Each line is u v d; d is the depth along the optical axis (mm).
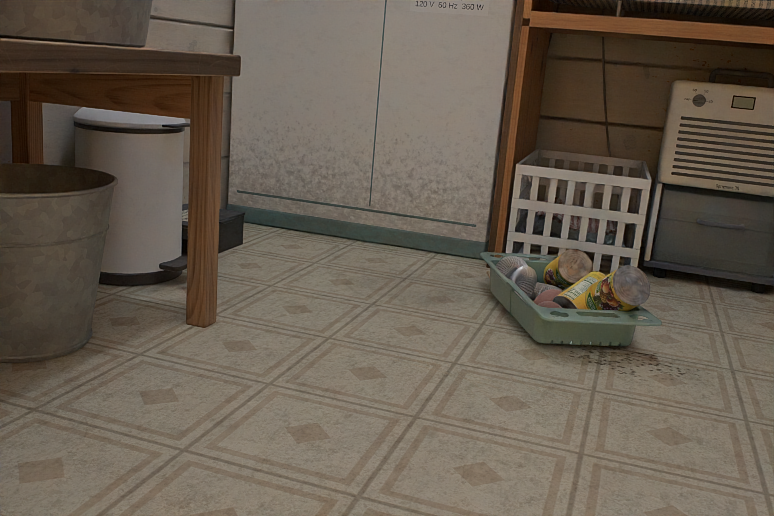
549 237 1851
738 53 2148
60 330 1161
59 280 1128
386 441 1006
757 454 1053
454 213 2015
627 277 1385
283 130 2123
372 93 2019
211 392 1106
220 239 1861
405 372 1238
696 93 1850
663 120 2249
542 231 1913
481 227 1999
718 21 2147
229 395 1101
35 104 1400
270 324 1405
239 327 1376
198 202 1306
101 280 1546
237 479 886
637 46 2229
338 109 2058
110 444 938
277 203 2175
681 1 1747
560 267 1613
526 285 1587
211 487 865
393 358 1293
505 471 955
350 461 948
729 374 1347
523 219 2121
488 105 1928
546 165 2385
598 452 1023
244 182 2195
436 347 1361
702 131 1863
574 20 1753
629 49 2238
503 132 1859
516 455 998
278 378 1174
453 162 1987
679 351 1445
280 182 2158
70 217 1103
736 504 919
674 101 1871
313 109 2081
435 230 2041
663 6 1843
